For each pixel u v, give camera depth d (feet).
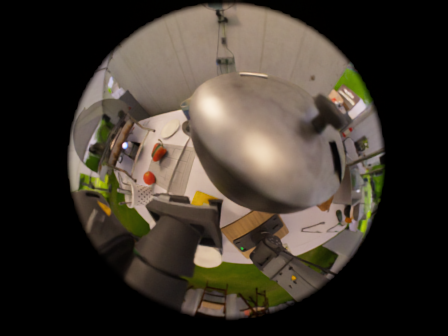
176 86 3.138
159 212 0.199
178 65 1.772
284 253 0.201
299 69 0.997
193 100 0.217
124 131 0.677
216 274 1.476
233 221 0.786
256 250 0.335
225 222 0.787
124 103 0.416
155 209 0.198
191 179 0.982
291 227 0.645
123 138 0.693
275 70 1.649
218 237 0.211
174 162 1.068
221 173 0.185
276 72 1.723
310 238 0.452
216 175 0.209
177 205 0.250
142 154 1.217
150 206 0.204
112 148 0.426
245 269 1.597
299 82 1.572
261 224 0.697
